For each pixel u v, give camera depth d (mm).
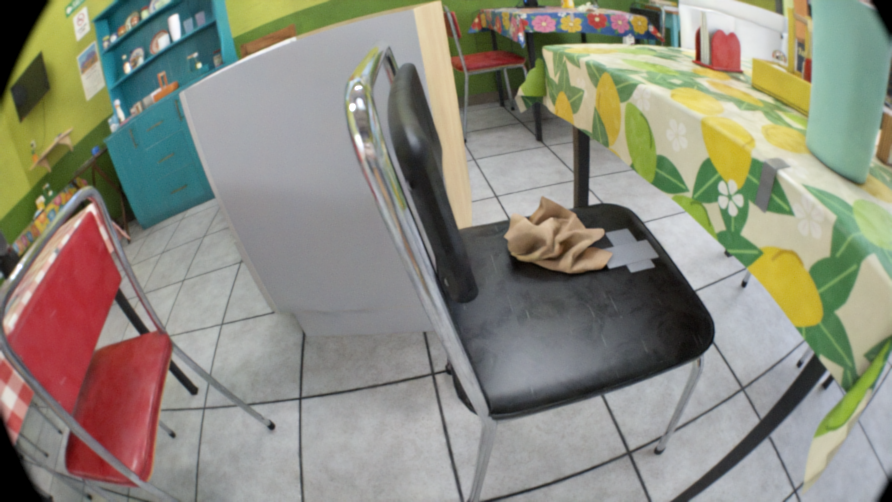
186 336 1262
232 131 750
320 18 2089
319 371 1089
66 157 1831
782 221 255
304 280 1040
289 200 875
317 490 780
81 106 1662
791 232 244
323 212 898
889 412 433
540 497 723
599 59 580
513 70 2618
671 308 519
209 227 1961
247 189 852
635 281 574
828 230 193
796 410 658
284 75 677
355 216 905
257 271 1024
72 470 314
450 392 989
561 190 1665
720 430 722
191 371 1114
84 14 1166
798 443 579
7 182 1312
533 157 1942
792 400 280
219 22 1721
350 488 787
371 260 989
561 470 767
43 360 228
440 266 340
